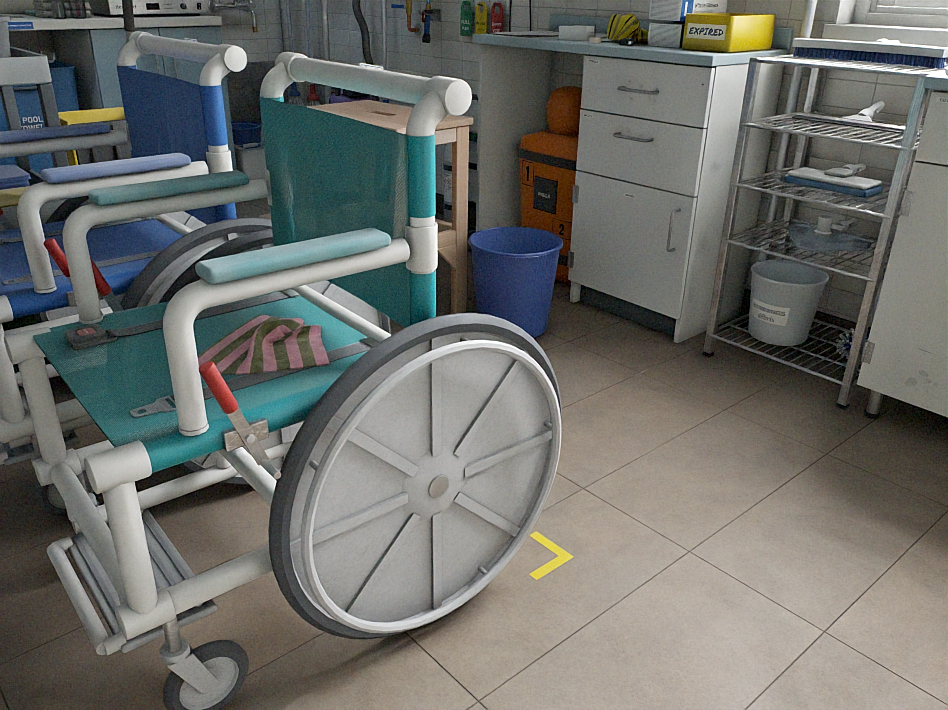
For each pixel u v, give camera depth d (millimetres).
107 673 1361
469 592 1472
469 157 3751
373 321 1899
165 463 1061
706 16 2307
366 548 1306
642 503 1826
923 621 1500
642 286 2654
